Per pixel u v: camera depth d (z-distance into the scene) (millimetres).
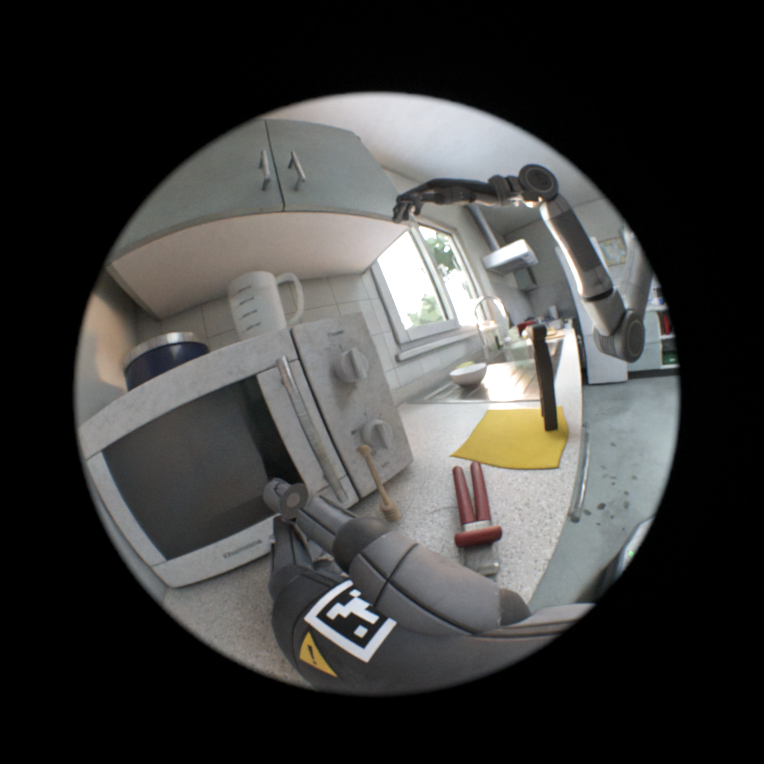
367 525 62
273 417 204
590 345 1488
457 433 378
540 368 234
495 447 277
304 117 274
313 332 232
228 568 144
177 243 176
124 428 98
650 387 785
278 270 470
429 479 273
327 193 294
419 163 821
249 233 275
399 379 793
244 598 114
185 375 149
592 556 337
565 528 582
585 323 1453
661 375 691
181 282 277
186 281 286
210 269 308
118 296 170
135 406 110
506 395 465
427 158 764
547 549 94
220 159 136
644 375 949
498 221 1765
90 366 96
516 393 448
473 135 461
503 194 172
